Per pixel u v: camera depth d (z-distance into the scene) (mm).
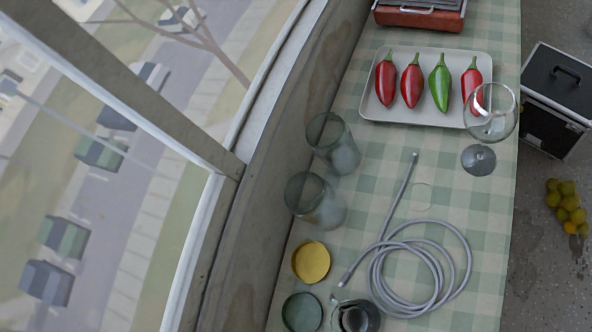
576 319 1247
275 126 546
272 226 565
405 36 818
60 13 168
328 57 694
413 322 534
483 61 761
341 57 766
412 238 592
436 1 757
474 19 834
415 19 771
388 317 540
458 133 686
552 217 1450
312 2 660
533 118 1370
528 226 1441
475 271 566
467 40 800
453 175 647
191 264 384
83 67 200
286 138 578
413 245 593
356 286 566
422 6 752
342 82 765
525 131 1491
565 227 1384
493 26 820
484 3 863
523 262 1374
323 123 732
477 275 563
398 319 538
